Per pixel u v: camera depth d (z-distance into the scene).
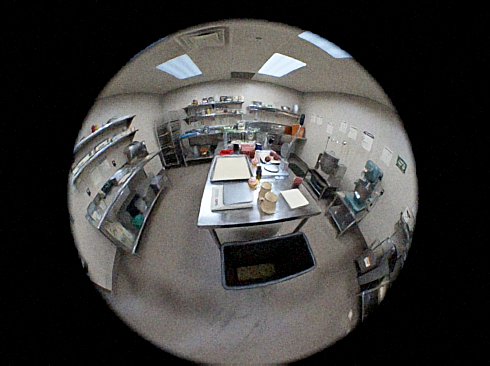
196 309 0.585
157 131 2.034
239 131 2.375
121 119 0.541
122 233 0.785
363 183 0.925
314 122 2.133
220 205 0.541
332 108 1.300
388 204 0.454
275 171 0.786
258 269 0.943
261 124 2.810
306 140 2.739
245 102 2.337
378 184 0.698
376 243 0.514
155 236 1.209
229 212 0.545
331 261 0.957
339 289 0.573
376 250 0.437
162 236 1.237
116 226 0.687
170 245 1.159
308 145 2.702
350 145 1.231
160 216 1.504
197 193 1.983
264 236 1.085
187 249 1.164
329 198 1.960
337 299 0.460
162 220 1.450
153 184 1.554
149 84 0.640
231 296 0.777
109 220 0.455
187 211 1.643
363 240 0.943
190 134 2.244
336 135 1.541
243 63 0.874
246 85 1.936
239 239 1.062
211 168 0.887
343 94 0.744
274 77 1.413
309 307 0.544
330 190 1.957
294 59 0.462
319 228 1.413
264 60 0.706
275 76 1.337
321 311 0.425
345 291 0.493
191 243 1.237
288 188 0.707
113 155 0.741
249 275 0.873
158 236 1.221
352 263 0.792
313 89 1.402
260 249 0.673
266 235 1.073
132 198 1.385
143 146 1.279
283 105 2.405
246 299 0.753
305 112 2.342
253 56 0.611
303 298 0.670
